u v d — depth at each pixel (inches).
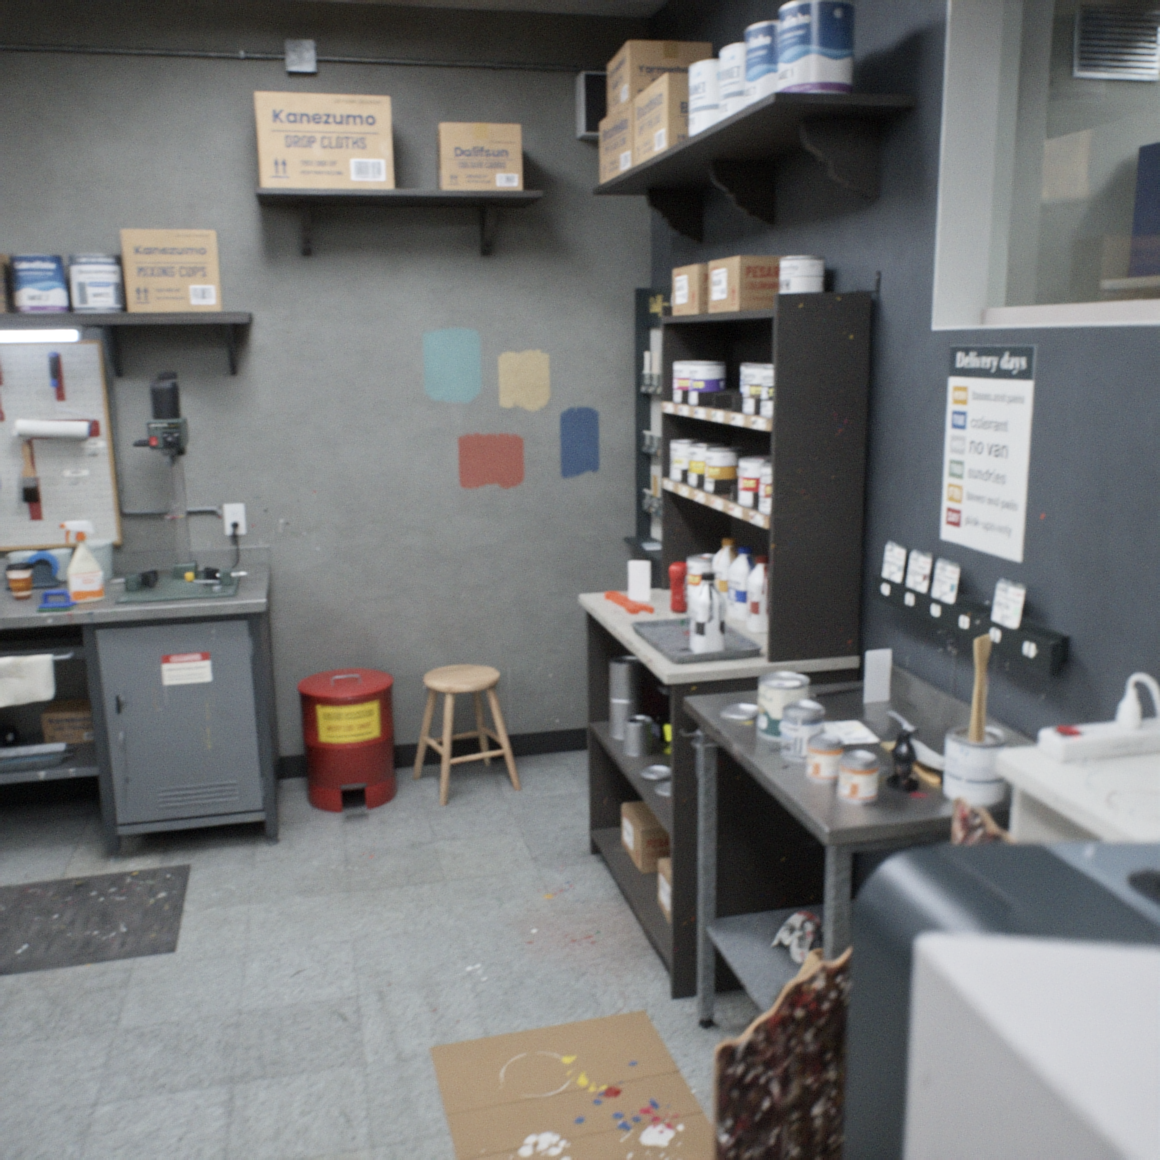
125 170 158.74
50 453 162.92
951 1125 37.02
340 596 177.57
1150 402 74.77
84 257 152.12
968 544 96.57
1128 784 57.53
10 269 156.51
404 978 123.98
